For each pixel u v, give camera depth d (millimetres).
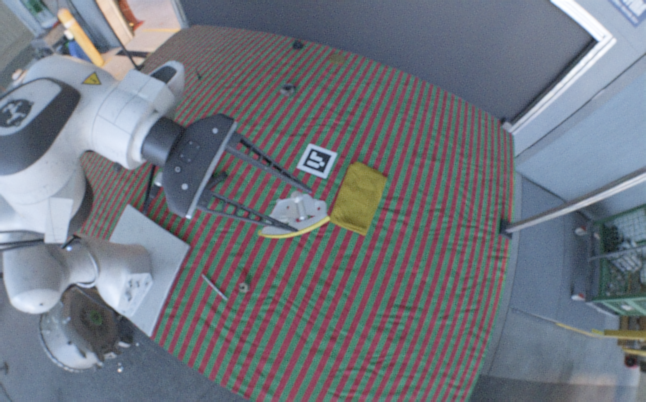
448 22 569
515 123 748
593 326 1162
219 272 548
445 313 549
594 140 956
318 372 484
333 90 774
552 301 1255
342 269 575
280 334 510
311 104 744
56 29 1227
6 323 763
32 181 87
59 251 233
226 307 520
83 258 295
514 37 485
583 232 1371
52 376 760
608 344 1144
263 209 612
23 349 746
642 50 346
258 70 793
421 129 745
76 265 271
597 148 979
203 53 830
